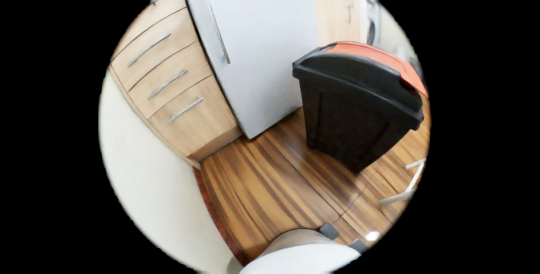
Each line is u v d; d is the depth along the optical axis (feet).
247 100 1.798
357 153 1.379
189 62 1.180
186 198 1.208
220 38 1.001
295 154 2.098
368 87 0.749
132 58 0.686
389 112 0.654
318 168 1.838
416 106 0.444
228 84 1.501
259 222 1.444
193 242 0.670
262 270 0.319
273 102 2.102
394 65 0.610
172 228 0.608
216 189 1.904
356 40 2.677
